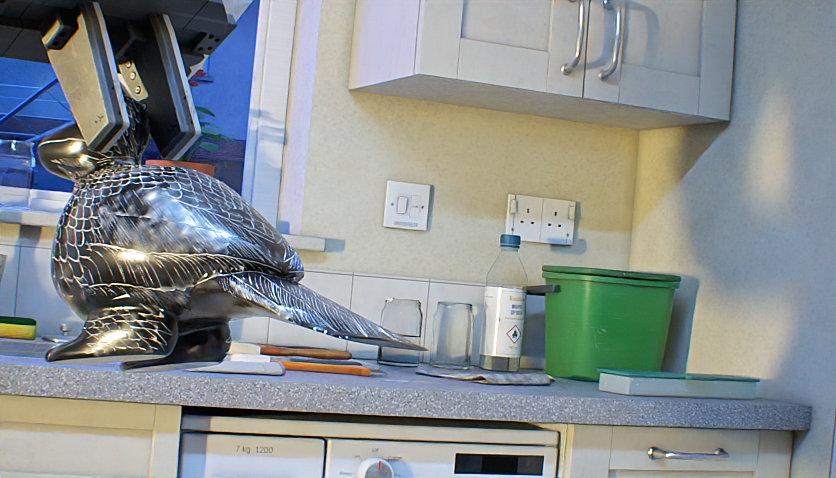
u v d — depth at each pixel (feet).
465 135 9.264
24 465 6.378
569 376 8.672
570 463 7.410
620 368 8.658
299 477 6.942
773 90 8.427
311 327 1.658
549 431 7.476
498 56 8.171
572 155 9.562
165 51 2.042
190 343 1.895
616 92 8.466
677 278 8.751
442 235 9.212
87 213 1.877
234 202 1.842
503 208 9.373
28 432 6.385
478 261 9.310
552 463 7.466
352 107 8.970
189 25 2.134
